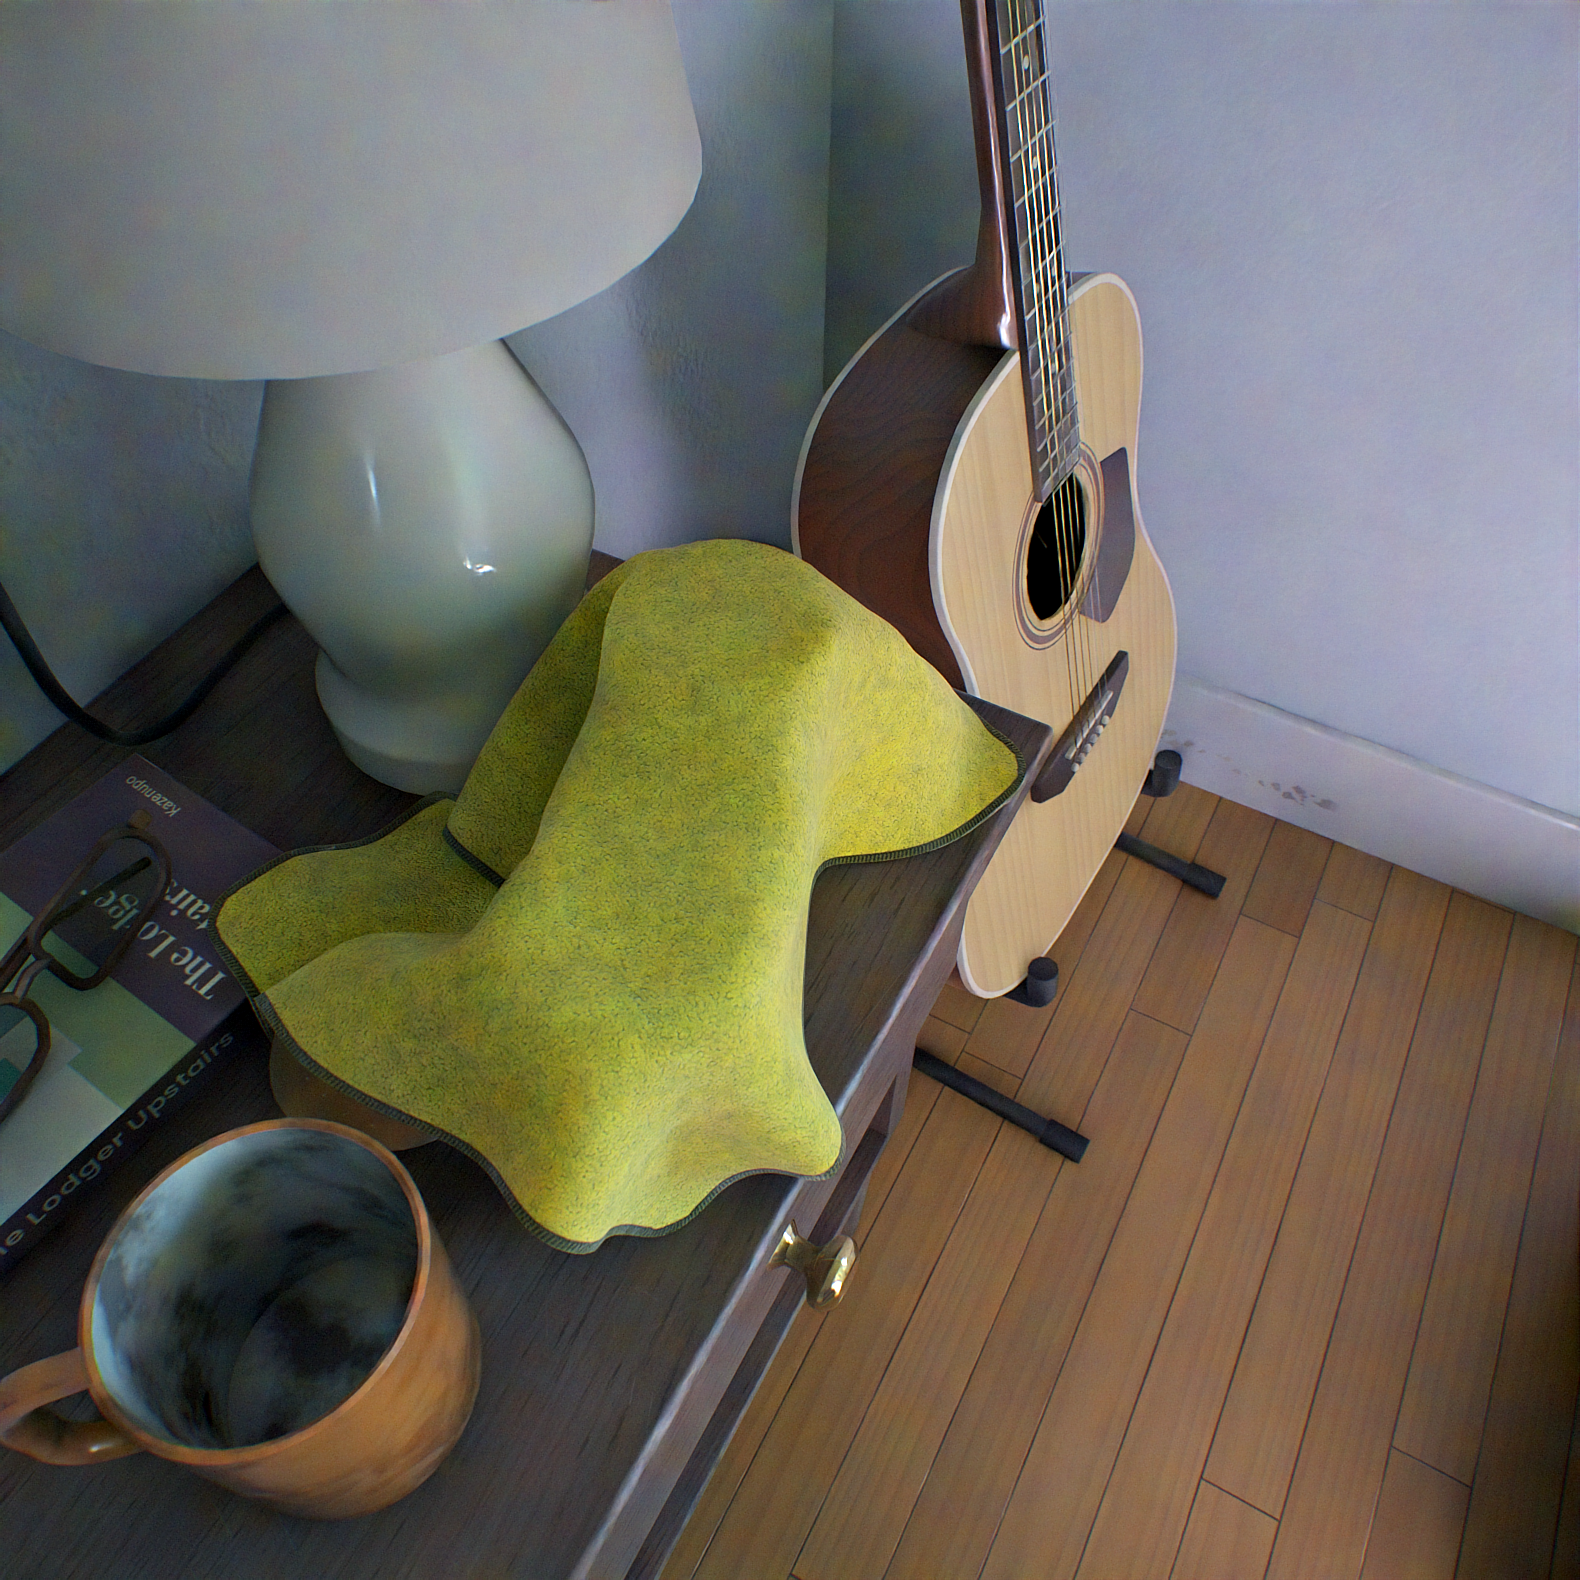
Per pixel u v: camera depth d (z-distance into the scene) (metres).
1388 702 1.147
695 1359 0.401
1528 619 1.027
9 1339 0.403
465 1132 0.385
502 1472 0.381
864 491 0.731
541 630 0.486
